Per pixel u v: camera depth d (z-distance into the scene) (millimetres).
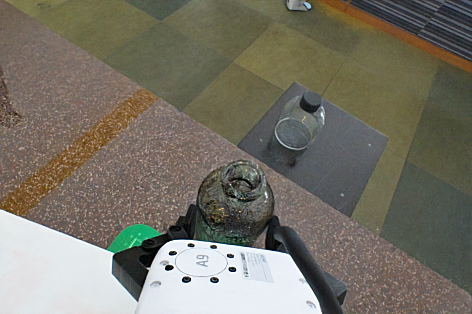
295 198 384
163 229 339
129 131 403
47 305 277
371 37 2166
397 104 1818
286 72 1833
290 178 720
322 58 1956
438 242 1357
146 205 351
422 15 2011
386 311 325
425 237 1362
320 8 2281
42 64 445
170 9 2012
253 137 770
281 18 2137
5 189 339
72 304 280
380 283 341
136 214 344
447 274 1282
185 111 1560
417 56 2119
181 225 233
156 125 415
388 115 1755
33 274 289
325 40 2068
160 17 1951
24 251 299
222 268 161
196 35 1904
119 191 356
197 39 1884
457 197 1507
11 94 409
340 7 2283
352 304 324
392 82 1924
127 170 372
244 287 148
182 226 222
